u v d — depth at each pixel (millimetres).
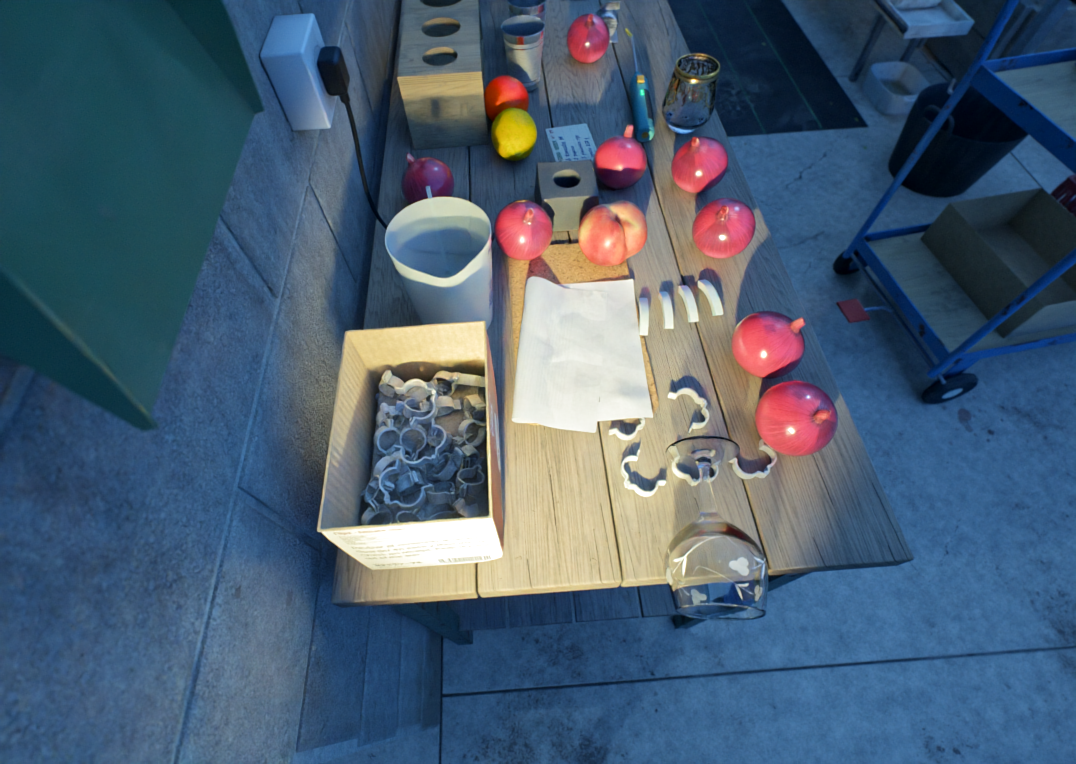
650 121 879
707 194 823
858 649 1231
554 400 631
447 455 530
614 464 593
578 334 683
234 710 405
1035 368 1610
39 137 208
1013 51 2010
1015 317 1391
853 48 2591
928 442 1495
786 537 545
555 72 1021
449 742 1163
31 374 263
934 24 2048
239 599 423
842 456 589
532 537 554
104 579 291
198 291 398
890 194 1482
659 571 532
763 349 591
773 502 565
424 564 534
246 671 426
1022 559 1322
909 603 1278
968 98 1996
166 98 278
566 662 1237
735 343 620
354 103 865
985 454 1471
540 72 1023
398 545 460
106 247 227
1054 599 1272
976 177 1927
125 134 248
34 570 251
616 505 569
